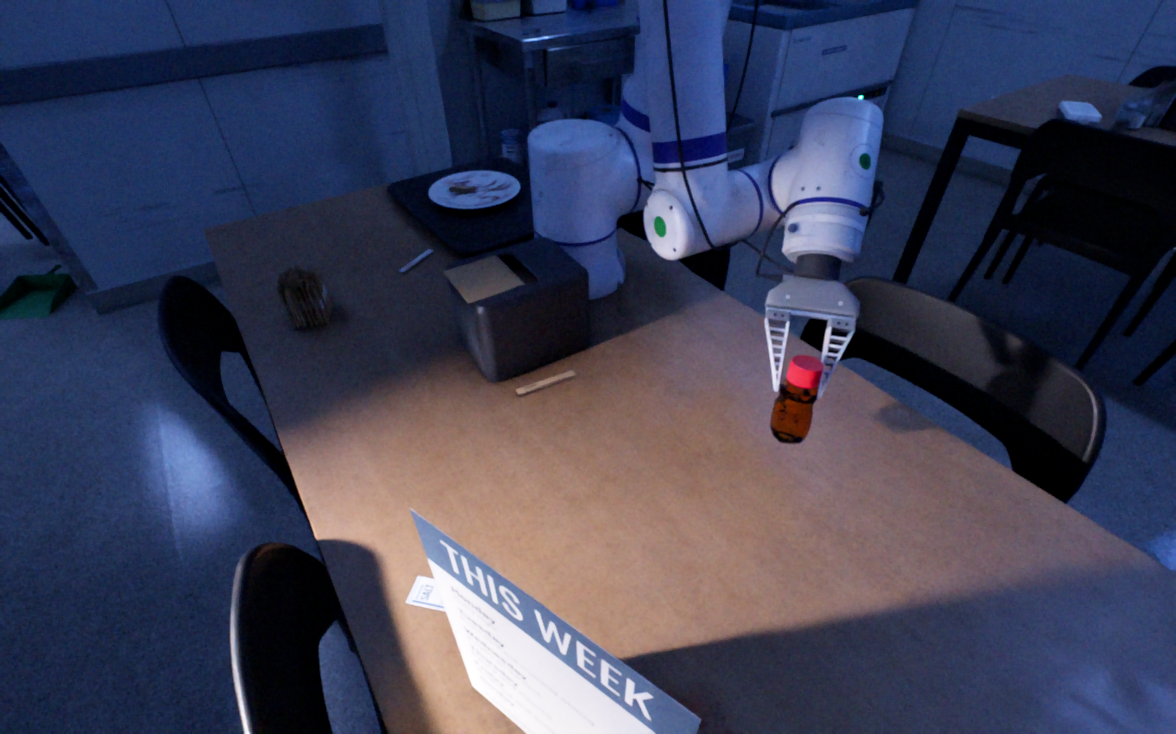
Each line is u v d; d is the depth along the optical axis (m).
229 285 1.130
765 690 0.554
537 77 2.295
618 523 0.700
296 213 1.376
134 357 2.119
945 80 3.248
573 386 0.892
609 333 0.996
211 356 1.072
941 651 0.580
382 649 0.588
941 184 2.092
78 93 1.930
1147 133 1.745
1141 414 1.842
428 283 1.128
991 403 0.934
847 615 0.610
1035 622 0.602
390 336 0.996
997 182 3.220
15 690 1.240
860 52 3.092
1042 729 0.526
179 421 1.862
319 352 0.964
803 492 0.733
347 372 0.923
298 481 0.755
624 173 0.976
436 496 0.734
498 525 0.700
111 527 1.555
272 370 0.929
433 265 1.181
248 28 2.110
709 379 0.902
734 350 0.957
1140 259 1.711
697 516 0.707
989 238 2.005
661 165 0.744
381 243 1.256
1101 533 0.683
